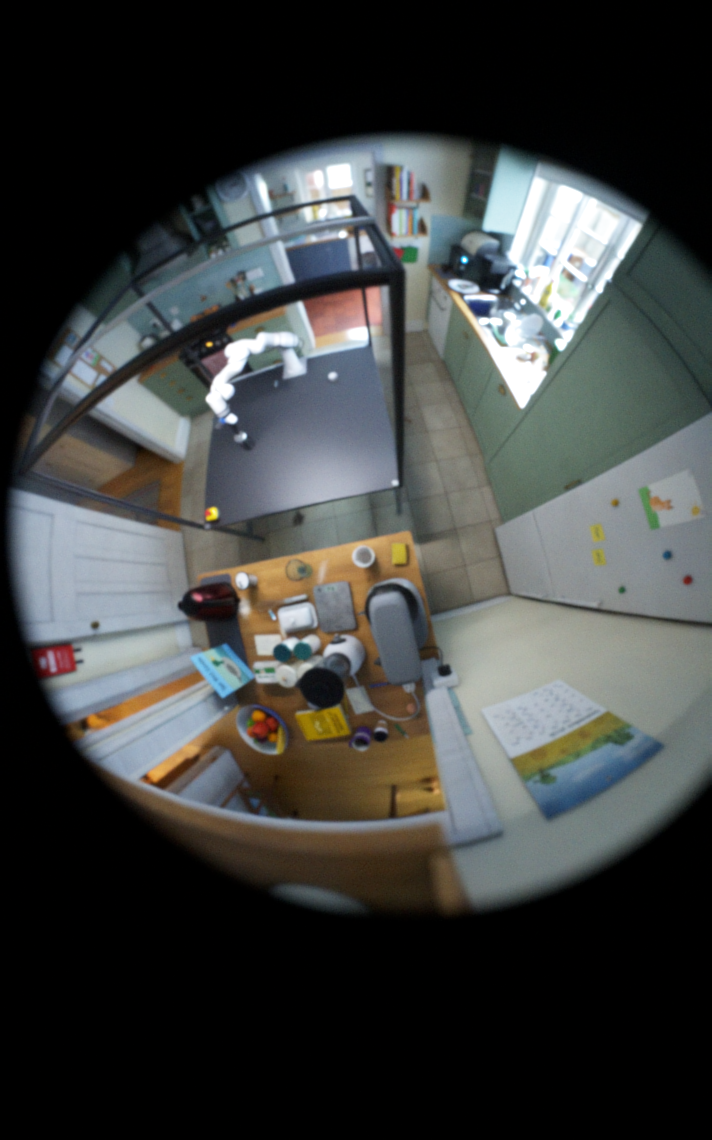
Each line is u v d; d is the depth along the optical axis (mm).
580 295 985
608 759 220
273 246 1095
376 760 1579
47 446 223
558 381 887
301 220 1704
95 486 1951
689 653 342
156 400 1627
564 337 1209
